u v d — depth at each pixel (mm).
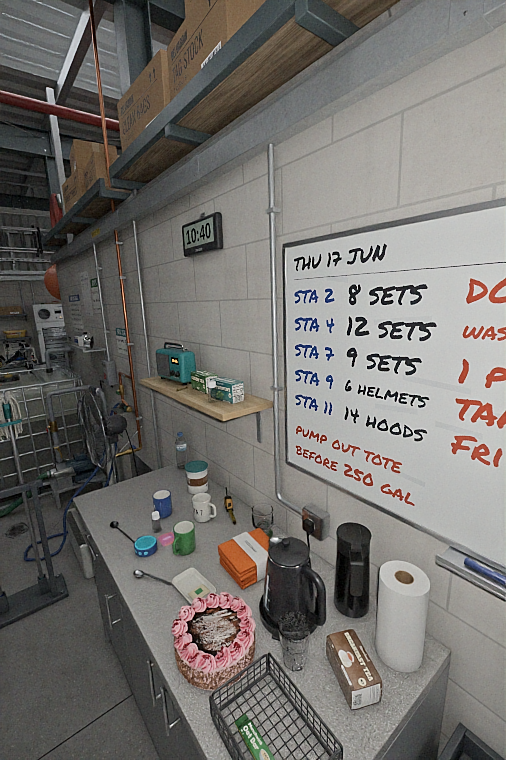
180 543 1276
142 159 1638
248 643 873
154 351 2178
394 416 920
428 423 850
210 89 1112
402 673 858
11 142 3621
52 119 3036
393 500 966
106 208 2453
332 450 1115
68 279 3748
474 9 609
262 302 1284
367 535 986
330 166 960
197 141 1388
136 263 2094
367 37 768
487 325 716
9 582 2368
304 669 877
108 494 1725
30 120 3882
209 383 1326
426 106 747
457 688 918
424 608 827
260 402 1321
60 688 1695
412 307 833
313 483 1230
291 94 955
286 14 824
